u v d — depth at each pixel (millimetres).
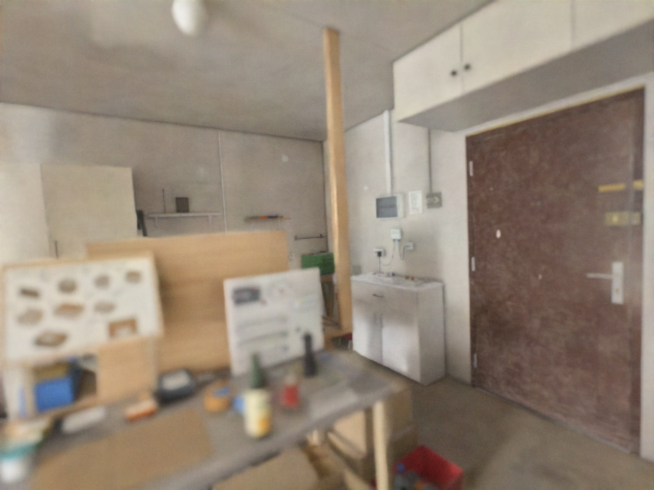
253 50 1978
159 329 1211
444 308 2839
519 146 2220
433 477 1728
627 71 1623
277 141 3863
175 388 1230
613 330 1875
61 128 2735
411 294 2686
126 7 1544
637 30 1252
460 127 2478
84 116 2821
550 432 2064
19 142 2591
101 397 1239
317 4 1595
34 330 1033
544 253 2142
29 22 1614
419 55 2033
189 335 1414
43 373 1168
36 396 1151
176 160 3245
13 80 2189
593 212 1909
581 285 1985
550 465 1795
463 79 1800
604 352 1919
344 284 1891
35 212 2313
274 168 3850
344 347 3630
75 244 2446
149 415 1140
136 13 1590
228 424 1068
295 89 2577
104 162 2910
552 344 2146
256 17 1669
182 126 3268
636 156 1731
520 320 2306
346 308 1904
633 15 1213
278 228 3900
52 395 1176
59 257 2395
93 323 1116
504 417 2241
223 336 1498
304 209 4098
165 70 2164
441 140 2727
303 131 3742
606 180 1847
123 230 2618
